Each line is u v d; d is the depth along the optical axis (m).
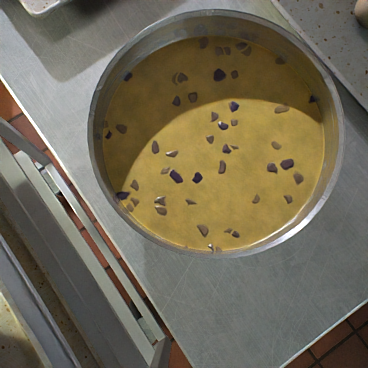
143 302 1.209
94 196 0.542
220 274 0.524
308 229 0.536
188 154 0.489
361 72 0.576
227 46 0.516
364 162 0.553
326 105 0.483
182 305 0.516
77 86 0.572
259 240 0.469
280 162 0.487
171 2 0.597
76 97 0.569
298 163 0.487
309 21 0.590
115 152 0.489
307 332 0.511
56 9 0.560
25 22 0.589
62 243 0.937
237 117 0.498
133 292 1.214
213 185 0.482
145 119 0.497
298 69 0.503
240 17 0.487
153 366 0.856
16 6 0.593
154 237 0.439
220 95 0.503
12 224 0.729
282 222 0.474
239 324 0.512
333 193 0.545
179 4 0.597
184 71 0.509
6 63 0.577
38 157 1.210
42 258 0.743
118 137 0.492
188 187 0.481
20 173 0.968
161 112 0.499
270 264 0.527
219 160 0.488
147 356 1.071
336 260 0.528
